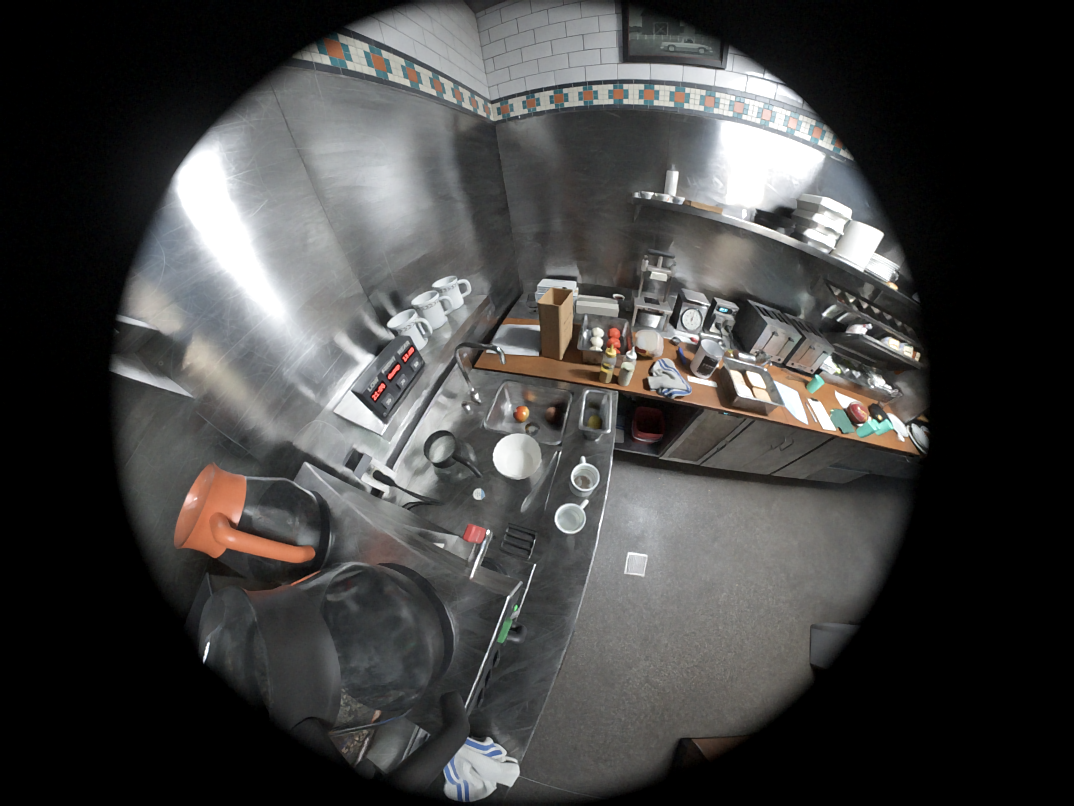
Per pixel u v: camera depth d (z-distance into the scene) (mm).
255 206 147
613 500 1365
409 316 514
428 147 429
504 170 875
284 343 296
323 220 284
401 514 454
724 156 426
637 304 1046
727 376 757
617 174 736
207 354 152
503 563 503
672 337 1057
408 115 303
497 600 170
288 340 304
